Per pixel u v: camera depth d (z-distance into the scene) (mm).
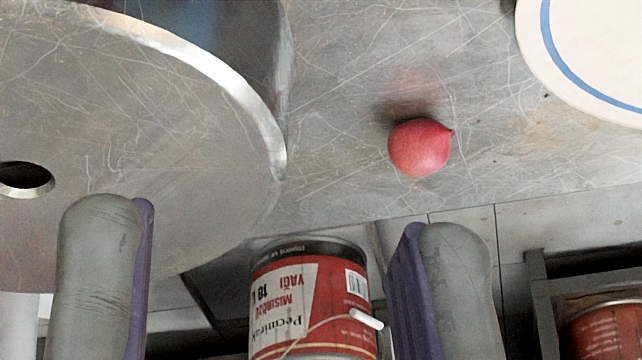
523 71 568
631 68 542
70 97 451
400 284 166
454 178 652
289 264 2419
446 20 531
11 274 576
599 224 2576
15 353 2413
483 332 155
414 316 157
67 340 140
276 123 482
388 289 171
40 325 2853
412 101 585
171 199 522
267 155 496
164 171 502
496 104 591
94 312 143
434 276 159
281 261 2431
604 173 658
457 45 547
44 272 576
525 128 612
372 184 652
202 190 517
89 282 146
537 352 2878
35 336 2482
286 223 684
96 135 474
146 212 156
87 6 410
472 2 520
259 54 473
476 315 157
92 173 499
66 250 150
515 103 592
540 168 648
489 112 597
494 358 153
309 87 569
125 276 148
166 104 459
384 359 2723
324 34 534
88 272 147
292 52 534
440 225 165
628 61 537
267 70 479
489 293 161
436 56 554
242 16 467
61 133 471
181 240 555
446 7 523
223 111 466
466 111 595
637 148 637
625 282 2578
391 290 170
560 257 2705
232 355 2796
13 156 484
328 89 571
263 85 472
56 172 497
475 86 577
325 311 2352
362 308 2416
